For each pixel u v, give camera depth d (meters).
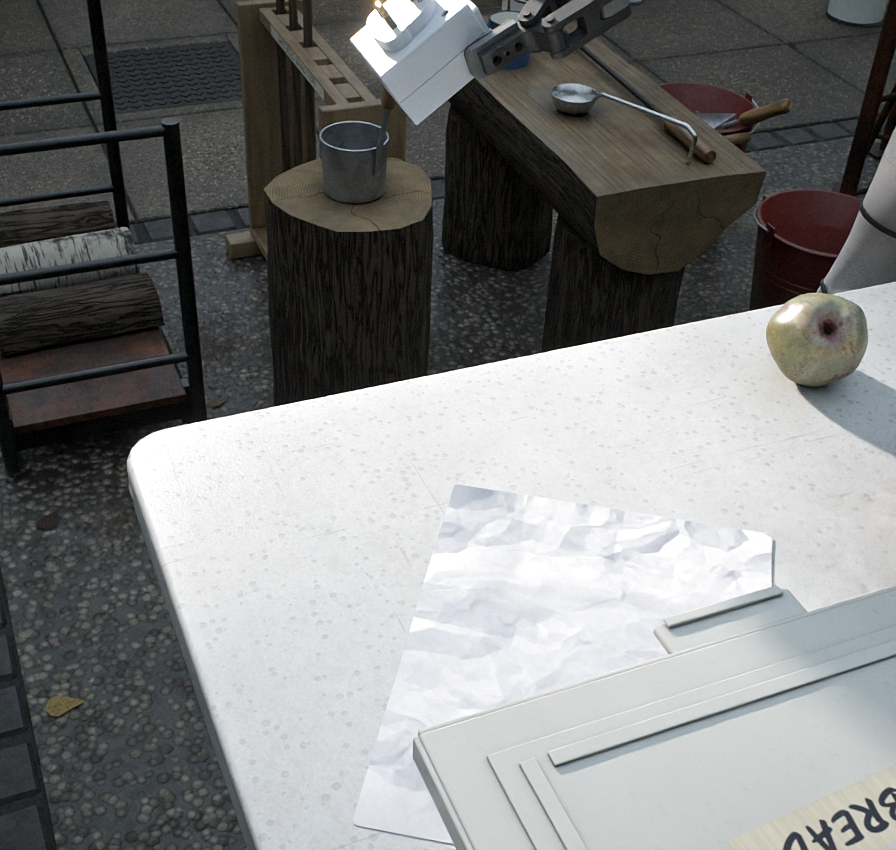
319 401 0.925
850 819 0.526
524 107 2.144
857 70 3.531
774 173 2.984
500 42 0.773
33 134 2.936
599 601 0.775
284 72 2.321
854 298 1.082
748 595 0.630
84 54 3.332
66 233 2.271
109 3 3.630
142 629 1.743
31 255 2.131
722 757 0.548
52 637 1.723
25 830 1.484
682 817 0.523
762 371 0.986
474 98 2.251
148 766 1.565
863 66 3.557
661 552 0.814
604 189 1.919
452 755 0.544
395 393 0.938
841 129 3.204
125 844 1.477
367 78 3.302
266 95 2.369
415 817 0.647
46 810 1.514
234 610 0.756
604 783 0.534
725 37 3.679
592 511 0.842
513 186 2.445
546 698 0.571
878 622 0.621
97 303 2.090
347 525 0.820
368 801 0.653
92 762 1.565
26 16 3.518
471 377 0.959
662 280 2.092
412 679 0.719
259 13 2.265
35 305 2.063
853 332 0.929
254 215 2.510
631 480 0.872
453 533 0.819
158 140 2.946
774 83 3.423
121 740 1.593
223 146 2.939
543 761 0.541
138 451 0.868
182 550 0.794
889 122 3.059
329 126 1.809
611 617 0.765
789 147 3.104
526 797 0.526
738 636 0.610
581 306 2.133
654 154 2.023
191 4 3.659
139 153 2.887
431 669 0.726
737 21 3.792
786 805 0.530
